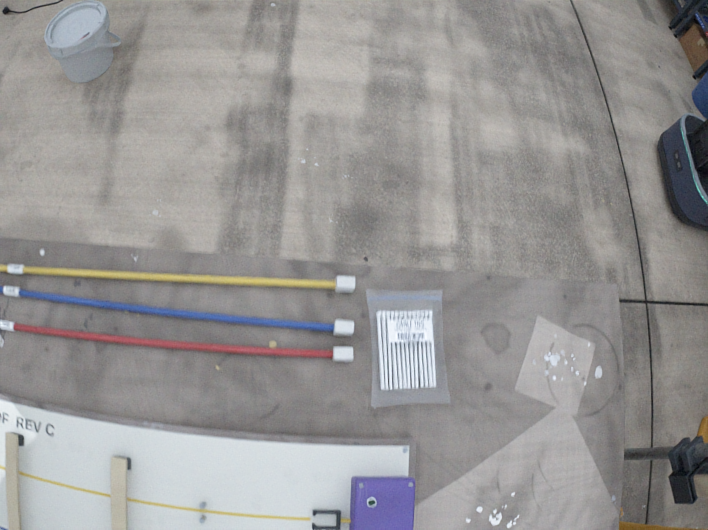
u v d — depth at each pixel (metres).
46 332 0.604
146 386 0.616
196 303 0.662
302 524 0.573
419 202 1.640
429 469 0.635
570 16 2.127
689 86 2.166
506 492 0.636
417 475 0.630
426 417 0.657
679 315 1.671
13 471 0.504
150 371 0.623
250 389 0.637
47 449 0.546
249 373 0.643
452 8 1.982
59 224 1.441
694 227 1.827
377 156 1.672
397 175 1.660
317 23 1.836
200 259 0.681
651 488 1.434
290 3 1.857
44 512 0.515
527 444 0.662
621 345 0.733
